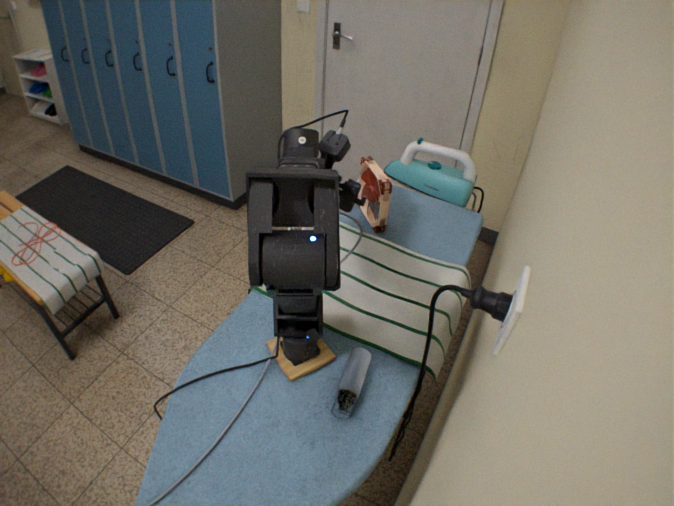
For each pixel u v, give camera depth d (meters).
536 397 0.232
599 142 0.300
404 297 0.840
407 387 0.680
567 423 0.161
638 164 0.185
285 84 2.424
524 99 1.830
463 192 1.102
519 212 1.076
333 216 0.391
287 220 0.413
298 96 2.433
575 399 0.164
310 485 0.544
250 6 1.899
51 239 1.529
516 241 0.846
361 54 2.093
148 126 2.409
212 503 0.509
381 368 0.708
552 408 0.192
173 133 2.333
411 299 0.836
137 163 2.698
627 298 0.149
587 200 0.288
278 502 0.521
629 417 0.108
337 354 0.726
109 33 2.097
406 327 0.780
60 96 3.321
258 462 0.565
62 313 1.794
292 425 0.617
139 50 2.067
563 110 0.685
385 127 2.290
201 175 2.430
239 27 1.897
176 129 2.299
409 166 1.172
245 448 0.581
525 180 1.305
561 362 0.211
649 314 0.123
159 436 0.579
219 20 1.755
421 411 1.563
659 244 0.133
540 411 0.210
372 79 2.152
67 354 1.577
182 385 0.648
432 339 0.754
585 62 0.523
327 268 0.389
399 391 0.674
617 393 0.124
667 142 0.149
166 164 2.539
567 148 0.491
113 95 2.405
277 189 0.440
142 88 2.236
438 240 0.989
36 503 1.112
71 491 1.171
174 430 0.590
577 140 0.423
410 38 1.922
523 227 0.791
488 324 0.781
